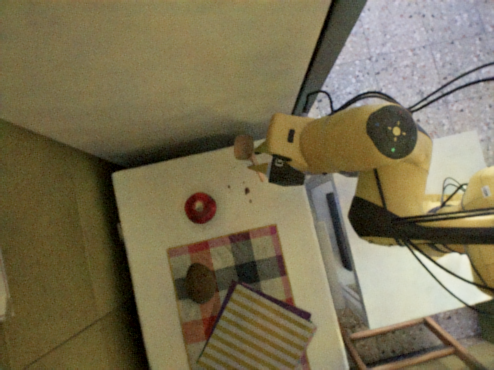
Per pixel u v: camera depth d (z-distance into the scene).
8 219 0.622
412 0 1.907
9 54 0.431
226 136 1.094
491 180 0.725
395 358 1.739
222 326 0.934
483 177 0.738
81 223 0.893
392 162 0.482
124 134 0.852
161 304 0.944
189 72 0.600
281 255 0.954
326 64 0.706
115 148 0.954
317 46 0.628
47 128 0.703
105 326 0.892
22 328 0.591
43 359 0.625
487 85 1.870
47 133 0.730
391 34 1.891
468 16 1.902
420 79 1.872
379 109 0.476
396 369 1.282
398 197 0.525
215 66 0.600
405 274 1.074
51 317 0.680
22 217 0.664
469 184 0.773
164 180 0.971
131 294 1.105
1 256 0.582
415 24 1.896
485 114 1.857
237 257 0.953
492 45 1.889
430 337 1.764
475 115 1.857
